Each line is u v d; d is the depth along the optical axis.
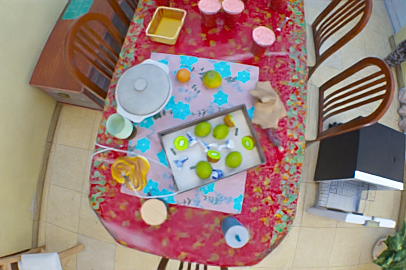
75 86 1.268
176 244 0.901
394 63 1.675
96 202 0.927
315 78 1.820
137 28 1.065
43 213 1.654
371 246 1.567
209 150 0.937
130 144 0.970
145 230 0.912
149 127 0.981
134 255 1.604
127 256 1.602
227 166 0.908
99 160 0.960
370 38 1.907
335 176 1.346
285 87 1.006
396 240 1.179
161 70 0.924
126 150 0.967
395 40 1.806
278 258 1.587
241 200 0.927
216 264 0.883
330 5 1.137
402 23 1.760
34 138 1.515
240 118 0.977
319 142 1.730
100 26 1.337
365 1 0.828
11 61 1.093
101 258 1.597
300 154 0.950
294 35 1.054
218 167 0.945
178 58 1.032
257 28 0.917
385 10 1.996
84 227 1.639
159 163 0.951
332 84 1.175
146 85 0.882
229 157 0.898
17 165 1.344
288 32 1.056
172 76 1.017
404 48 1.446
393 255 1.196
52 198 1.676
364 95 0.890
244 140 0.932
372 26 1.937
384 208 1.621
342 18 1.031
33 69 1.337
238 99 0.996
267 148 0.962
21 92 1.270
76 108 1.800
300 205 1.653
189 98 0.999
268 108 0.957
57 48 1.321
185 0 1.094
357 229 1.602
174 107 0.994
